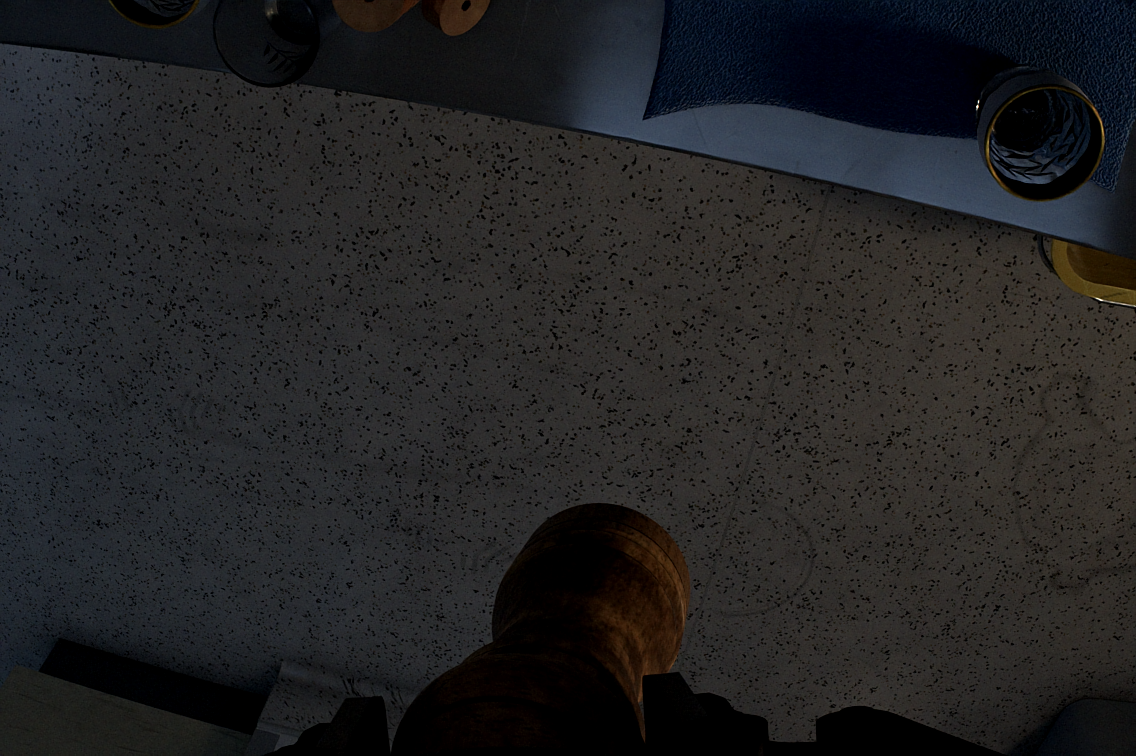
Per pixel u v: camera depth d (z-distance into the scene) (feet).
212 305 5.573
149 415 6.047
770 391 5.352
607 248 5.072
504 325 5.378
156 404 5.994
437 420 5.750
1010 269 4.804
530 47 1.645
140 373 5.893
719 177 4.801
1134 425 5.130
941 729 6.493
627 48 1.623
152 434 6.121
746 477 5.653
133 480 6.346
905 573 5.848
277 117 4.951
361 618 6.665
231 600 6.776
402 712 6.921
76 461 6.345
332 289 5.413
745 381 5.344
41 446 6.329
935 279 4.895
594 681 0.619
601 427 5.618
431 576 6.371
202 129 5.036
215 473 6.203
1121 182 1.601
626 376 5.431
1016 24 1.499
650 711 0.613
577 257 5.120
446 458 5.877
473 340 5.451
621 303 5.216
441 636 6.640
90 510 6.555
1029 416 5.201
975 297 4.909
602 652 0.699
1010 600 5.850
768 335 5.189
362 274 5.341
